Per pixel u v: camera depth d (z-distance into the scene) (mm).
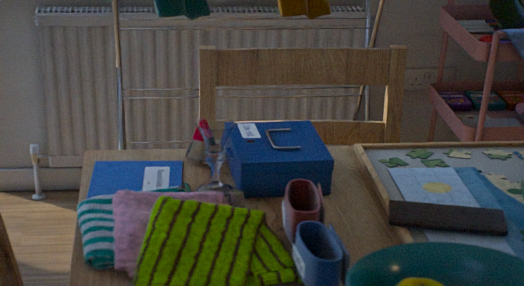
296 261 1511
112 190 1794
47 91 3020
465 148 2000
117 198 1622
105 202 1678
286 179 1770
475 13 3024
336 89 3103
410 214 1684
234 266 1504
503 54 2669
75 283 1503
